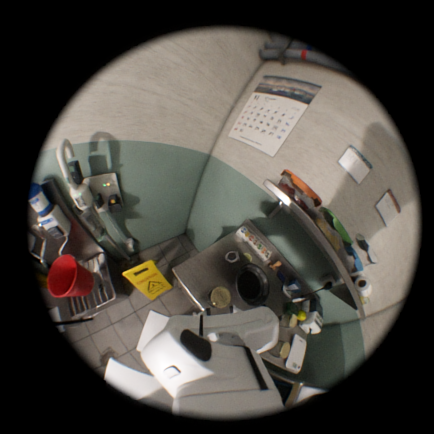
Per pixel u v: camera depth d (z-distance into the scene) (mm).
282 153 356
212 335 72
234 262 430
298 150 300
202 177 778
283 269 512
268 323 80
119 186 328
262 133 367
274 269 495
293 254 470
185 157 531
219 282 330
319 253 359
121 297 357
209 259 384
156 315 508
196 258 360
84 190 126
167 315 565
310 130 216
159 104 176
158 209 696
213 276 338
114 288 325
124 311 365
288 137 300
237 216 667
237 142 480
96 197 205
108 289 356
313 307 290
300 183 233
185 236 1320
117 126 130
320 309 272
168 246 1086
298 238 432
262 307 133
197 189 871
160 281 591
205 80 158
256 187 515
